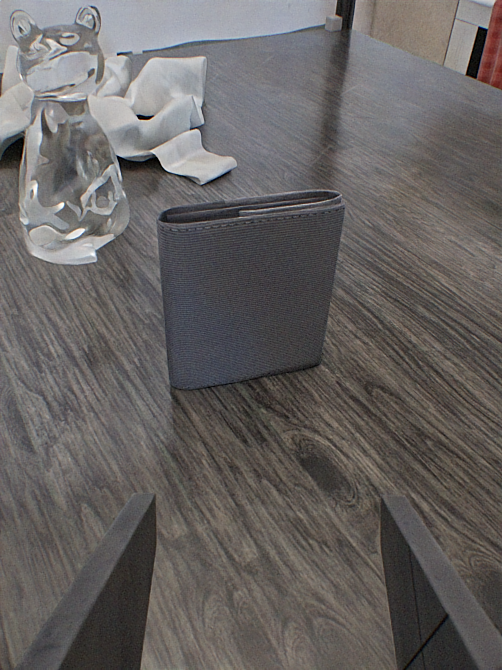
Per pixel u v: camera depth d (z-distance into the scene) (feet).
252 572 0.800
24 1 2.239
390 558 0.336
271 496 0.890
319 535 0.843
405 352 1.140
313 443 0.968
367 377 1.086
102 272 1.314
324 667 0.712
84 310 1.212
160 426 0.987
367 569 0.807
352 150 1.834
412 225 1.500
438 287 1.302
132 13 2.459
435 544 0.292
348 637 0.739
